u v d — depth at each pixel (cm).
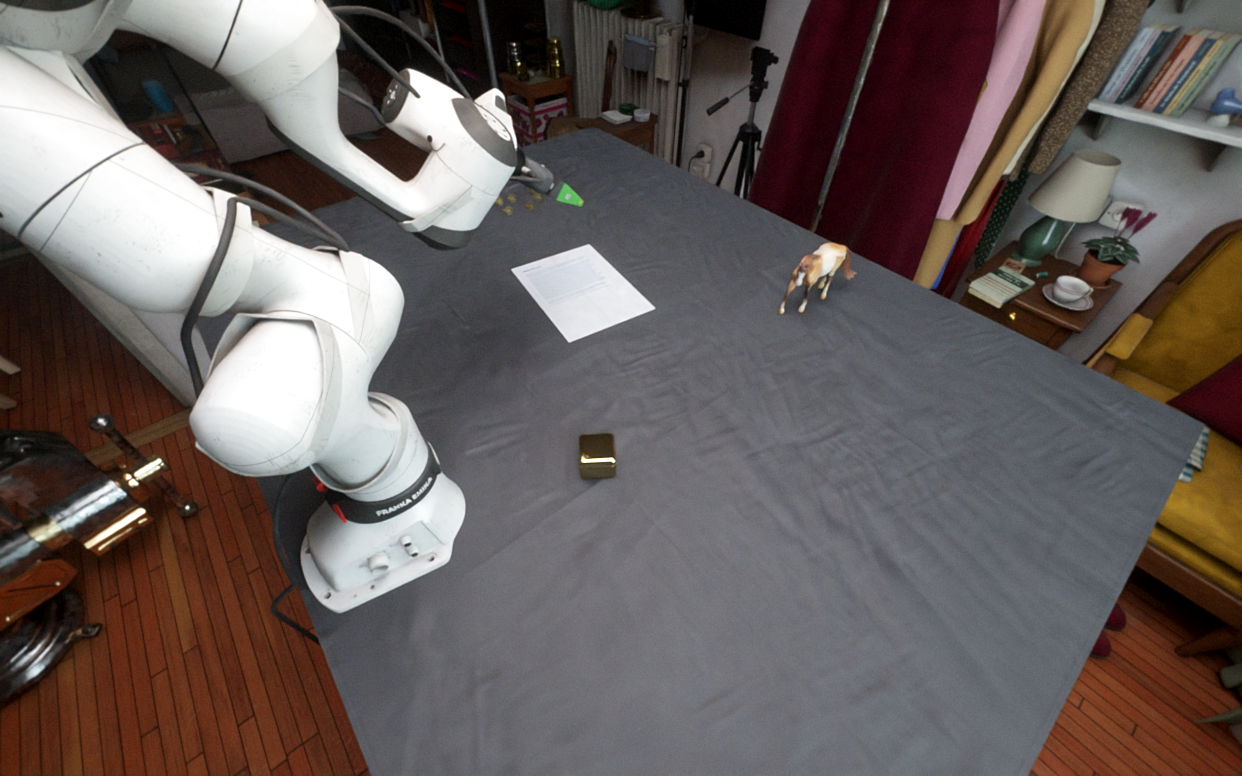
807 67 123.2
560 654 61.4
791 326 103.7
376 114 61.8
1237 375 140.7
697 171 292.1
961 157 116.5
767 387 92.0
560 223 131.4
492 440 83.4
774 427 85.6
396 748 54.9
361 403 48.6
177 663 141.3
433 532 66.5
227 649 143.8
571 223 131.5
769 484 77.9
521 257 120.5
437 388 91.3
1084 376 94.4
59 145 33.3
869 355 97.9
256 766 125.6
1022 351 99.0
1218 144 144.4
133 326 167.5
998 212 182.4
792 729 56.3
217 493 178.2
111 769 125.0
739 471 79.5
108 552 163.2
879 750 55.0
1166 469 80.3
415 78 60.3
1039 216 184.4
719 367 95.4
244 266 41.3
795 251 123.0
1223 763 127.2
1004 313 169.6
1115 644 146.2
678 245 124.5
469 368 94.8
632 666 60.5
